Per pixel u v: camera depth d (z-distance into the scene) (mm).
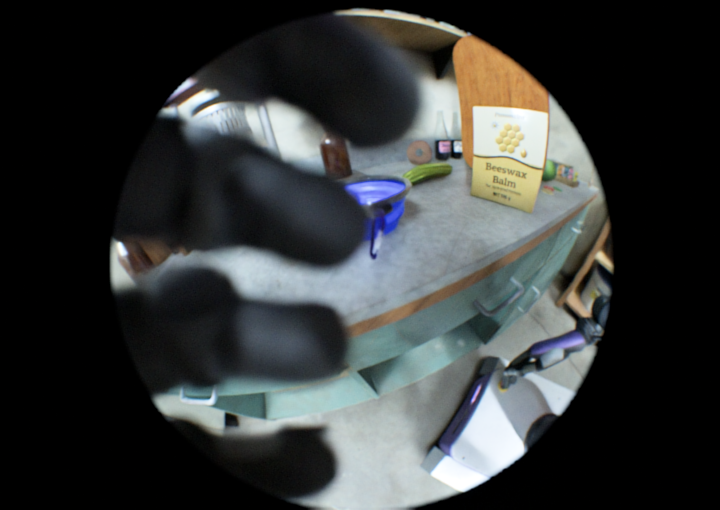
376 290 133
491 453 227
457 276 137
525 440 203
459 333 759
